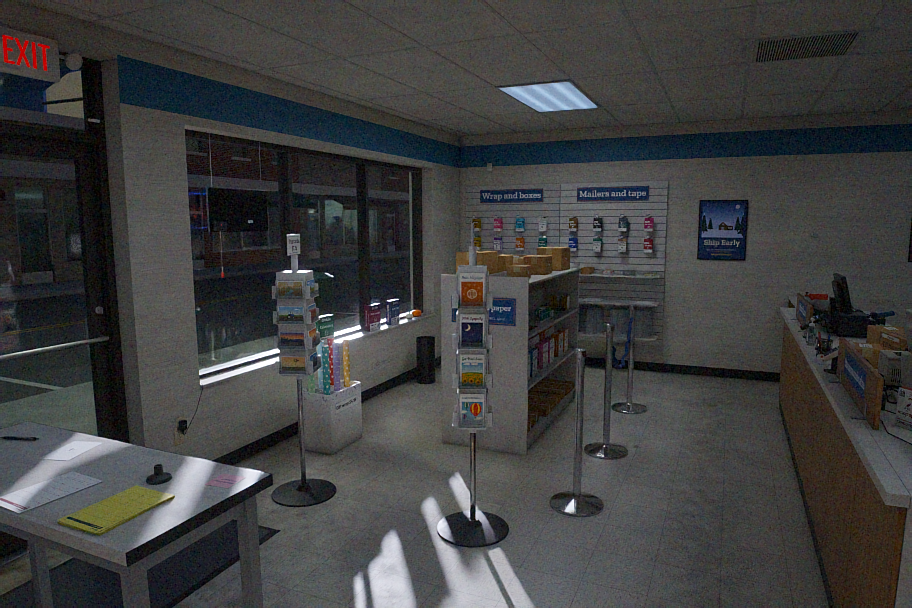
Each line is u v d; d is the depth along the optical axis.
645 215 6.801
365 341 5.847
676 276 6.768
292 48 3.737
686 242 6.681
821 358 3.106
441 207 7.219
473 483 3.351
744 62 4.079
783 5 2.984
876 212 5.923
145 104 3.517
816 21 3.216
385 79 4.581
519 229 7.300
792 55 3.887
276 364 3.677
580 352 3.527
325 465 4.312
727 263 6.539
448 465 4.306
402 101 5.421
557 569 2.994
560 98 5.257
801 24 3.271
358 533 3.358
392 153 6.121
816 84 4.706
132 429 3.668
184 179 3.807
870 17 3.134
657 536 3.300
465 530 3.334
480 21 3.261
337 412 4.547
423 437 4.874
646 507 3.642
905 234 5.846
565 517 3.529
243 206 4.354
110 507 1.466
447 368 4.658
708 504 3.669
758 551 3.129
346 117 5.365
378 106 5.645
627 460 4.371
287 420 4.848
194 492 1.567
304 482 3.844
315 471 4.207
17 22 2.841
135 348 3.564
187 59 3.771
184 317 3.866
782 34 3.453
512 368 4.443
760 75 4.438
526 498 3.780
